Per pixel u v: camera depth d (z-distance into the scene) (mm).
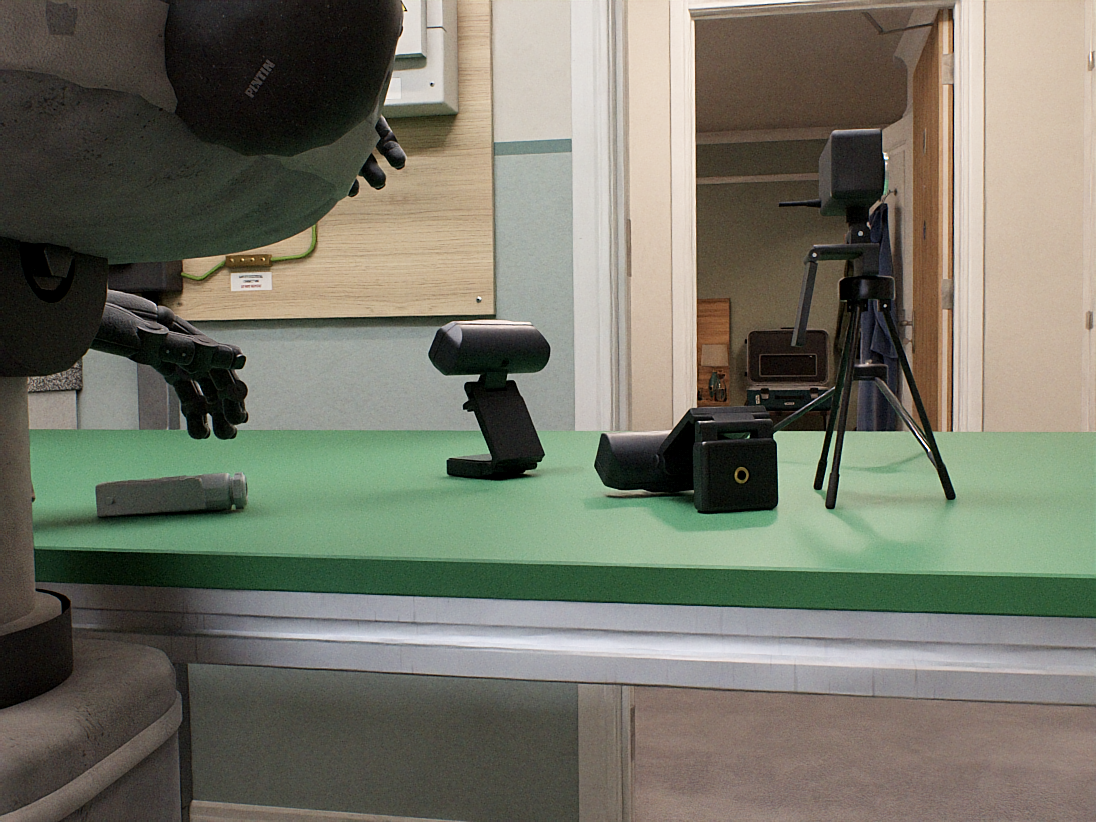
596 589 540
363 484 877
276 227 504
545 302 1767
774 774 2334
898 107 7075
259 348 1867
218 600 593
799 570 520
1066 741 2497
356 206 1799
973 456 1041
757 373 7853
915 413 4374
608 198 1723
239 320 1871
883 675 524
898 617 521
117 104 332
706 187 7931
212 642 595
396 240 1789
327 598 580
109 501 707
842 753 2450
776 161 7826
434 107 1703
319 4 331
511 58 1756
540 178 1757
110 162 352
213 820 1918
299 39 331
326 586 569
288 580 573
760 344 7845
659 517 683
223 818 1917
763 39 5497
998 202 3458
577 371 1746
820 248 725
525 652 560
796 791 2242
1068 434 1287
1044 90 3413
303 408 1857
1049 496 755
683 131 3623
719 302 7923
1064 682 508
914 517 670
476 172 1756
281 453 1164
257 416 1874
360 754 1872
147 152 360
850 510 702
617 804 1790
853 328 733
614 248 1750
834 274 7792
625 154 1797
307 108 346
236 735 1916
